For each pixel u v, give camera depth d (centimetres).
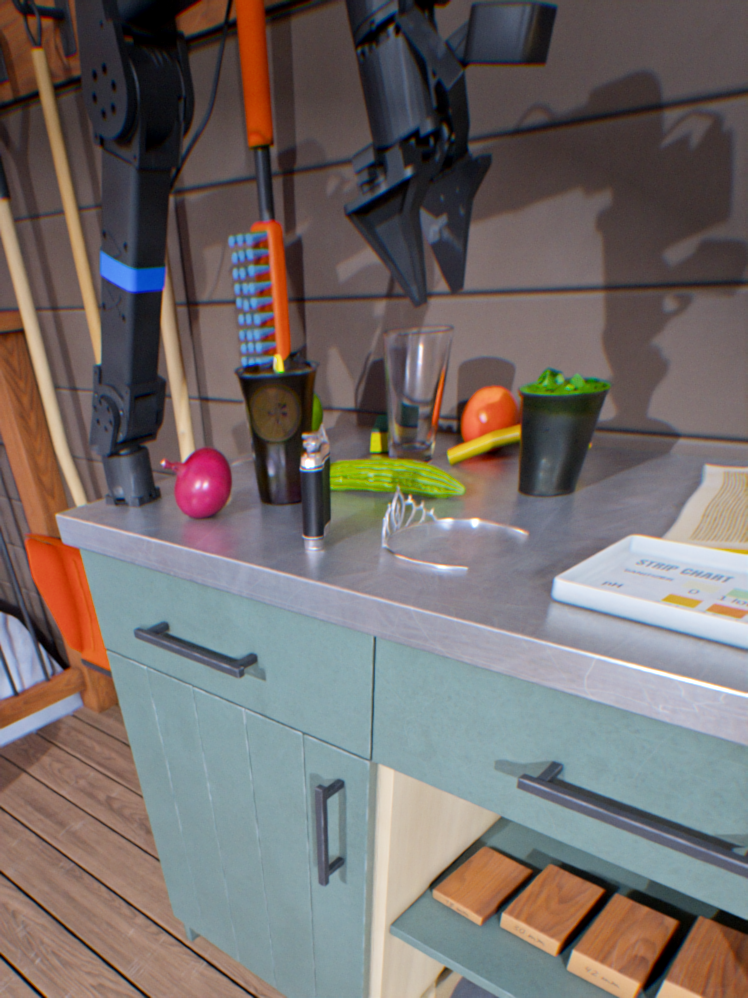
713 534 64.3
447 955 90.1
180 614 84.2
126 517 83.9
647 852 57.1
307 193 102.8
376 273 102.1
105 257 69.1
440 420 107.3
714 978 77.9
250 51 90.2
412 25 45.4
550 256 86.7
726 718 45.2
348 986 106.0
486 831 108.2
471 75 82.7
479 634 54.5
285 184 104.3
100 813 186.0
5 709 204.8
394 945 99.9
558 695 55.0
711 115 71.3
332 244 104.2
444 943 91.7
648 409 88.2
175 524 80.3
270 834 97.6
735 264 75.8
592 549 64.6
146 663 95.9
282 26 93.5
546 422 72.8
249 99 93.4
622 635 50.8
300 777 85.2
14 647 217.6
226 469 77.5
